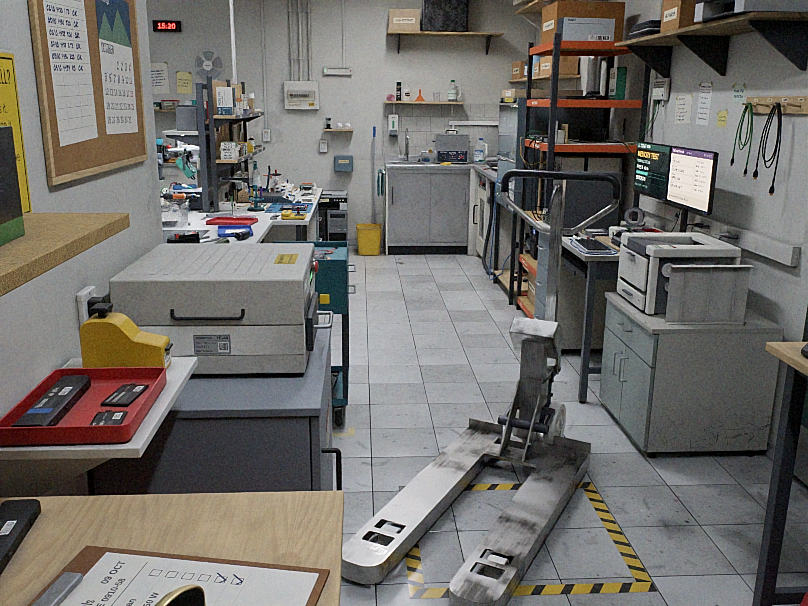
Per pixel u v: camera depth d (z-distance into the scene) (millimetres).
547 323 3166
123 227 925
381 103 7797
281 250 1939
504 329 5190
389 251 7681
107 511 1042
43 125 1330
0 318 1178
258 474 1563
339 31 7593
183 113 4878
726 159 3720
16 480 1128
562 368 4439
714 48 3688
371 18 7580
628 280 3518
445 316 5490
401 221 7561
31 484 1131
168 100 7474
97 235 833
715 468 3236
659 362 3174
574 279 4518
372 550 2471
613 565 2549
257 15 7509
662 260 3299
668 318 3222
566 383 4201
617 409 3602
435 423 3660
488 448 3209
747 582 2466
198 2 7447
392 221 7556
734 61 3635
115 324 1349
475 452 3171
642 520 2826
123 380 1324
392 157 7928
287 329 1657
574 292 4539
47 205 1357
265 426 1537
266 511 1046
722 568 2538
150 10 7439
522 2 6946
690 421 3253
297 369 1682
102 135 1623
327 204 7739
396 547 2489
